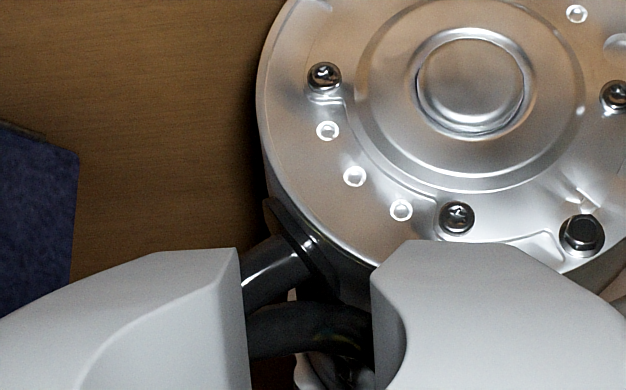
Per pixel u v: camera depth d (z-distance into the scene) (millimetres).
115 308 147
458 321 135
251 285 282
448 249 171
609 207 269
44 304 152
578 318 135
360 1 293
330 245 271
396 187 274
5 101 381
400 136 275
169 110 386
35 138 395
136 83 372
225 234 467
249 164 417
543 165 273
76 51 356
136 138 401
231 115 388
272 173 278
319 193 274
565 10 292
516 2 291
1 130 391
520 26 285
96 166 419
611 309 139
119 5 336
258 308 286
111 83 372
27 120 391
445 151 273
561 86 279
